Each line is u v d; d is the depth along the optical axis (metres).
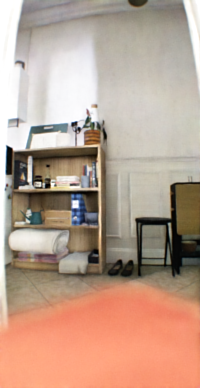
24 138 2.138
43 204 1.990
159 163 1.877
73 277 1.515
